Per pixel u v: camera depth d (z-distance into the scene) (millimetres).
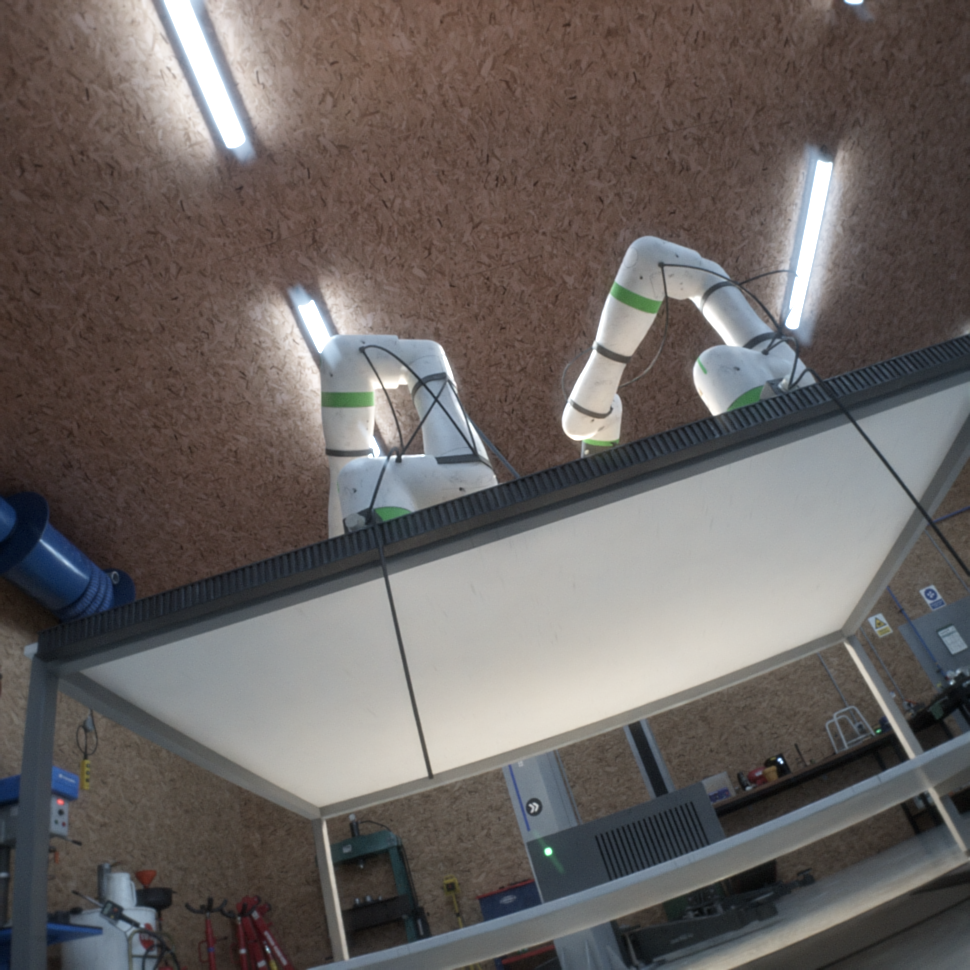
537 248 4209
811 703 6704
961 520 7647
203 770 6423
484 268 4217
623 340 1607
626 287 1551
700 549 1352
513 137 3597
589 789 6557
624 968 2492
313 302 4050
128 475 4643
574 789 6579
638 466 1019
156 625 987
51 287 3434
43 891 799
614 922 2726
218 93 2921
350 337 1506
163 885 5001
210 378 4242
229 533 5433
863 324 5655
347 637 1227
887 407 1088
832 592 1798
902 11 3501
